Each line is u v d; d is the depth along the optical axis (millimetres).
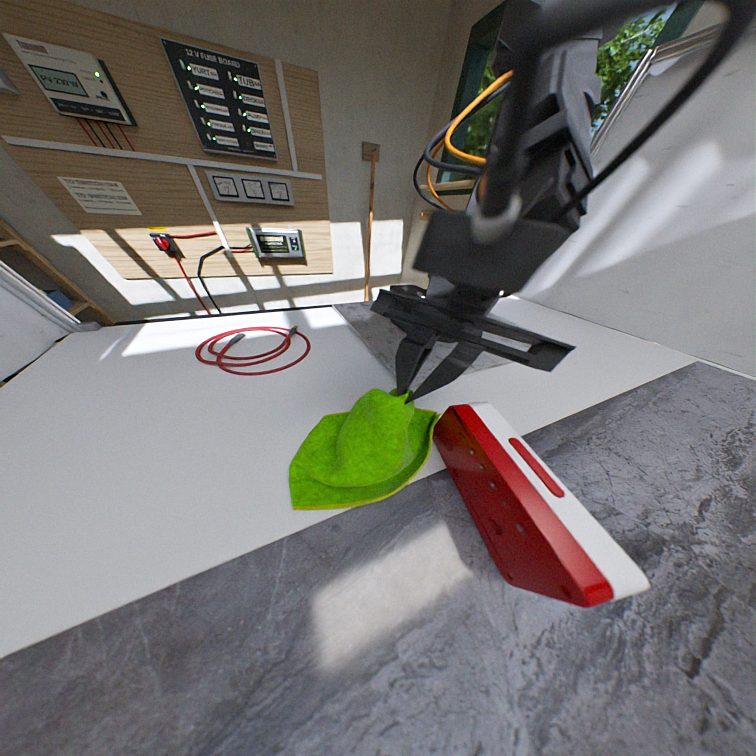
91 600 138
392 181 1340
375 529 176
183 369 331
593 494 209
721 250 403
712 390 362
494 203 52
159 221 1115
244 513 182
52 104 763
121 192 999
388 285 1932
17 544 158
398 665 124
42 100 776
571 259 603
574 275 604
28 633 127
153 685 114
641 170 455
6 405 258
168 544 163
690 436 277
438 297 435
